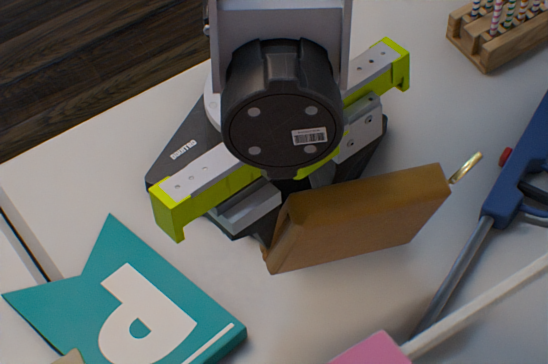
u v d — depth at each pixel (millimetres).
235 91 631
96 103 1986
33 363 893
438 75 1051
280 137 645
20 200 976
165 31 2075
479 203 975
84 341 894
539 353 899
